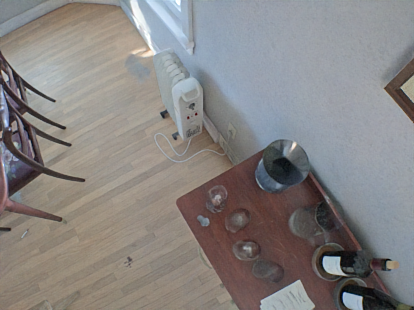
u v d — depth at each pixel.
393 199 0.540
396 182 0.510
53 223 1.525
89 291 1.370
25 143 1.124
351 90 0.521
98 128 1.799
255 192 0.814
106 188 1.627
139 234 1.518
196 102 1.288
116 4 2.357
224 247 0.747
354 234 0.767
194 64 1.400
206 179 1.659
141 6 1.749
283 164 0.830
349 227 0.779
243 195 0.810
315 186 0.783
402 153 0.461
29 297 1.329
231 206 0.796
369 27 0.395
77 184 1.633
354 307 0.589
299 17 0.544
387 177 0.532
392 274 0.646
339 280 0.700
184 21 1.150
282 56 0.689
